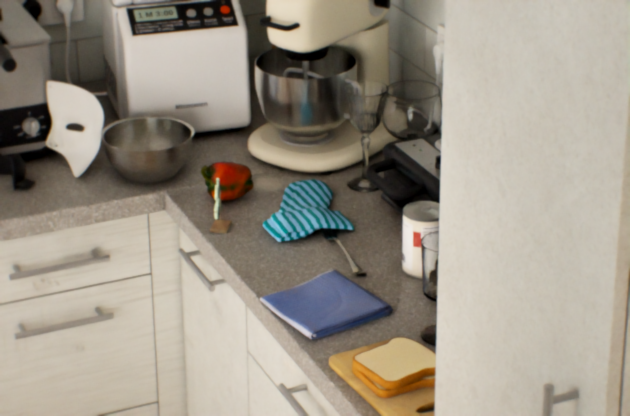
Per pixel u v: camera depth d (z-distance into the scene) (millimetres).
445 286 2155
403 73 3513
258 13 3770
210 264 3070
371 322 2667
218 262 2899
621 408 1842
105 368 3273
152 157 3110
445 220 2120
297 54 3171
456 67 2018
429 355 2498
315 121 3178
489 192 1995
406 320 2672
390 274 2819
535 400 1982
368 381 2458
